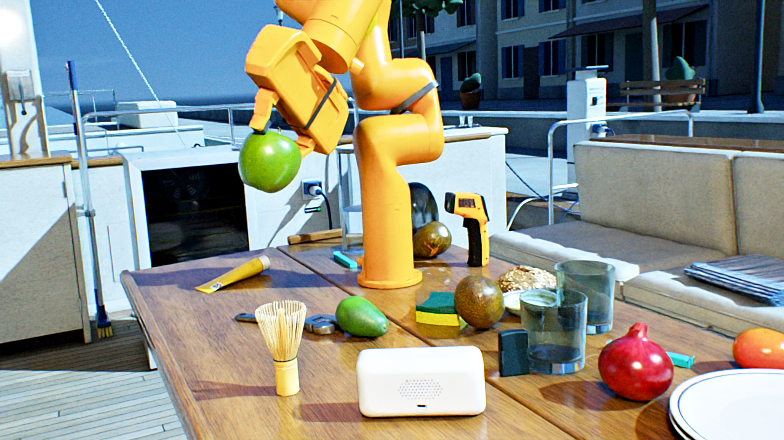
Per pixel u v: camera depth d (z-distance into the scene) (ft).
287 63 2.680
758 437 2.290
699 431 2.292
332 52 2.881
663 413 2.591
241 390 3.025
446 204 4.680
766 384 2.623
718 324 6.326
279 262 5.136
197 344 3.615
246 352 3.447
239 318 3.906
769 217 7.368
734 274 6.587
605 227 9.561
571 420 2.570
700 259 7.833
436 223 4.931
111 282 12.231
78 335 10.935
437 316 3.607
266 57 2.610
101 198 11.985
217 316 4.030
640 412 2.606
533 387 2.849
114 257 12.179
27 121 11.489
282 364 2.909
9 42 11.247
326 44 2.842
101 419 8.233
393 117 4.280
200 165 9.372
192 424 2.631
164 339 3.558
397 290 4.256
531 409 2.694
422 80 4.327
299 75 2.766
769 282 6.291
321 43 2.853
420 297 4.093
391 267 4.319
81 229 11.927
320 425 2.663
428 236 4.880
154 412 8.311
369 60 4.276
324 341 3.503
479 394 2.596
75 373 9.664
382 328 3.433
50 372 9.764
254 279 4.736
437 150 4.322
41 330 10.532
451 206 4.561
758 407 2.484
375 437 2.544
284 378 2.919
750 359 2.818
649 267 7.576
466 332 3.492
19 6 11.237
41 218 10.328
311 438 2.574
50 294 10.514
